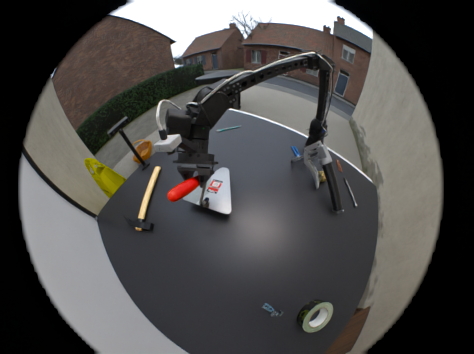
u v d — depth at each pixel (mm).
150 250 369
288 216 423
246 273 330
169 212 454
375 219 345
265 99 2972
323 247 343
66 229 150
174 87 3711
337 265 292
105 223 419
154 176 529
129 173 1646
